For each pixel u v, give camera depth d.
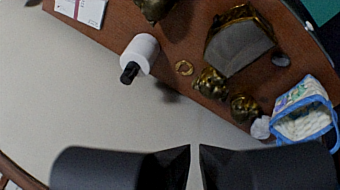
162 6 0.368
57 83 0.473
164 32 0.489
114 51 0.577
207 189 0.075
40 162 0.359
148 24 0.483
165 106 0.617
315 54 0.404
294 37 0.396
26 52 0.457
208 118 0.685
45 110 0.423
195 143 0.604
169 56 0.541
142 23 0.484
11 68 0.410
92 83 0.528
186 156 0.090
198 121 0.655
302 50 0.411
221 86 0.500
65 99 0.466
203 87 0.506
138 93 0.591
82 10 0.480
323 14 0.430
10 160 0.313
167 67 0.572
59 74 0.487
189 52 0.515
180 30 0.473
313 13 0.444
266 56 0.459
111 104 0.528
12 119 0.361
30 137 0.372
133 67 0.448
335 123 0.321
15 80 0.406
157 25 0.479
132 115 0.544
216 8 0.408
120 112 0.530
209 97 0.511
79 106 0.477
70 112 0.457
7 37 0.434
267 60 0.466
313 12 0.442
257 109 0.535
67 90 0.480
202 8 0.417
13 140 0.341
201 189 0.531
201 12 0.425
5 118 0.349
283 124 0.524
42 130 0.397
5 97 0.370
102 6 0.460
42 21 0.530
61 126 0.428
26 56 0.452
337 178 2.129
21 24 0.480
